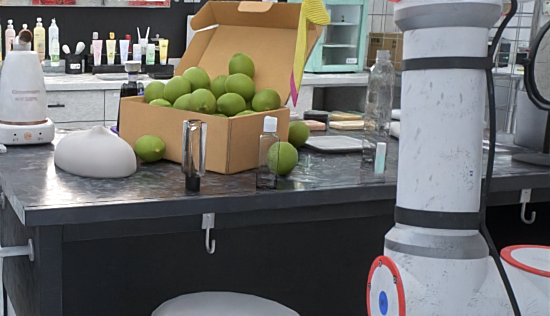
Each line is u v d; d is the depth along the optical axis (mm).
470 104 799
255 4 1588
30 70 1617
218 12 1703
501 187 1388
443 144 804
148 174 1374
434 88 805
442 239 805
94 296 1658
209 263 1725
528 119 1669
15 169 1406
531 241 1769
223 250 1728
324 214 1322
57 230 1182
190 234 1693
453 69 796
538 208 1745
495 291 805
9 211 1521
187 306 1366
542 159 1494
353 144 1644
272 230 1754
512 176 1390
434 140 808
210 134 1391
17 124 1623
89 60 3386
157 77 3156
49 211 1139
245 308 1357
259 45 1617
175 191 1250
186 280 1717
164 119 1482
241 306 1366
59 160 1423
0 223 1673
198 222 1252
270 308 1361
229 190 1260
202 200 1211
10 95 1619
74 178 1337
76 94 3024
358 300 1874
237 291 1764
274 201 1251
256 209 1245
